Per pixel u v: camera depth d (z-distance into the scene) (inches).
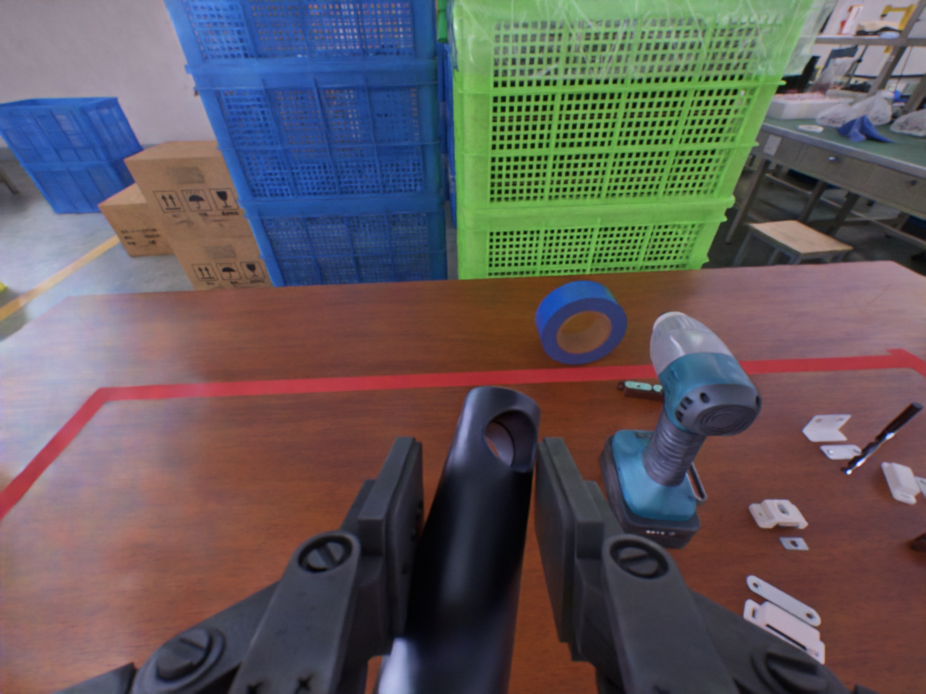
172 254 104.87
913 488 17.29
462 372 24.47
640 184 36.49
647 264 41.58
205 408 22.48
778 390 22.83
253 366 25.25
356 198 50.35
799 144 75.16
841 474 18.55
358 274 57.73
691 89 31.73
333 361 25.50
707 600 2.54
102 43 162.61
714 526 16.71
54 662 13.50
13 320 81.49
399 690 3.08
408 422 21.41
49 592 15.19
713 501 17.59
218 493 18.30
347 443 20.39
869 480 18.29
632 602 2.28
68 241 112.54
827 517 16.95
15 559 16.17
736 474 18.62
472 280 33.46
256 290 32.74
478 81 30.62
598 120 32.85
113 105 124.09
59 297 88.40
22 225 122.60
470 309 29.98
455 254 102.18
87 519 17.44
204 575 15.54
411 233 55.70
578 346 24.60
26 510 17.83
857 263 34.61
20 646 13.87
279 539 16.58
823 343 26.10
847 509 17.22
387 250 56.96
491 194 38.68
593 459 19.39
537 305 30.26
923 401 22.01
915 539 16.17
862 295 30.57
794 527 16.32
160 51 165.19
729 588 14.88
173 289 90.39
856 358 24.88
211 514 17.51
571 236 44.36
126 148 134.31
